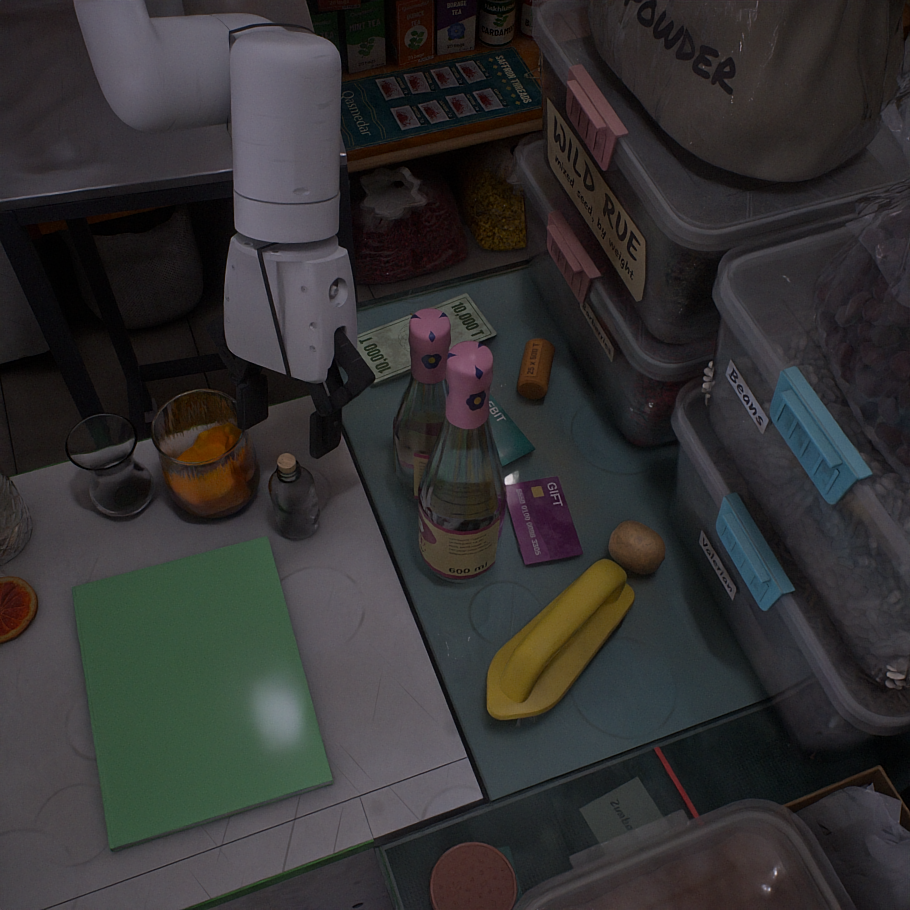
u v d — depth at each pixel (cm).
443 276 238.6
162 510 96.0
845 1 66.6
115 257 206.9
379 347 106.8
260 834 80.4
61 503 96.2
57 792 81.8
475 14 214.7
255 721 84.1
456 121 208.1
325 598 91.5
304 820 81.0
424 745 84.5
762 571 76.0
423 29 212.8
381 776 83.1
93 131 121.0
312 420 82.2
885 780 72.3
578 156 90.1
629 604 87.9
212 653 87.2
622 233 86.3
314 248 76.7
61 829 80.2
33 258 122.2
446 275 238.8
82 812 81.0
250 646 87.6
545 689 83.5
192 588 90.5
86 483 97.4
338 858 80.6
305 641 89.3
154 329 227.8
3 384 218.6
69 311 230.1
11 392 217.5
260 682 85.9
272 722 84.1
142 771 81.7
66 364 137.6
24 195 114.9
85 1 70.4
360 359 79.6
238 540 94.5
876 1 68.3
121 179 116.7
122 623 88.5
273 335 79.6
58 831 80.1
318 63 69.5
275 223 73.8
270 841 80.1
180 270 217.9
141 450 99.6
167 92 70.8
